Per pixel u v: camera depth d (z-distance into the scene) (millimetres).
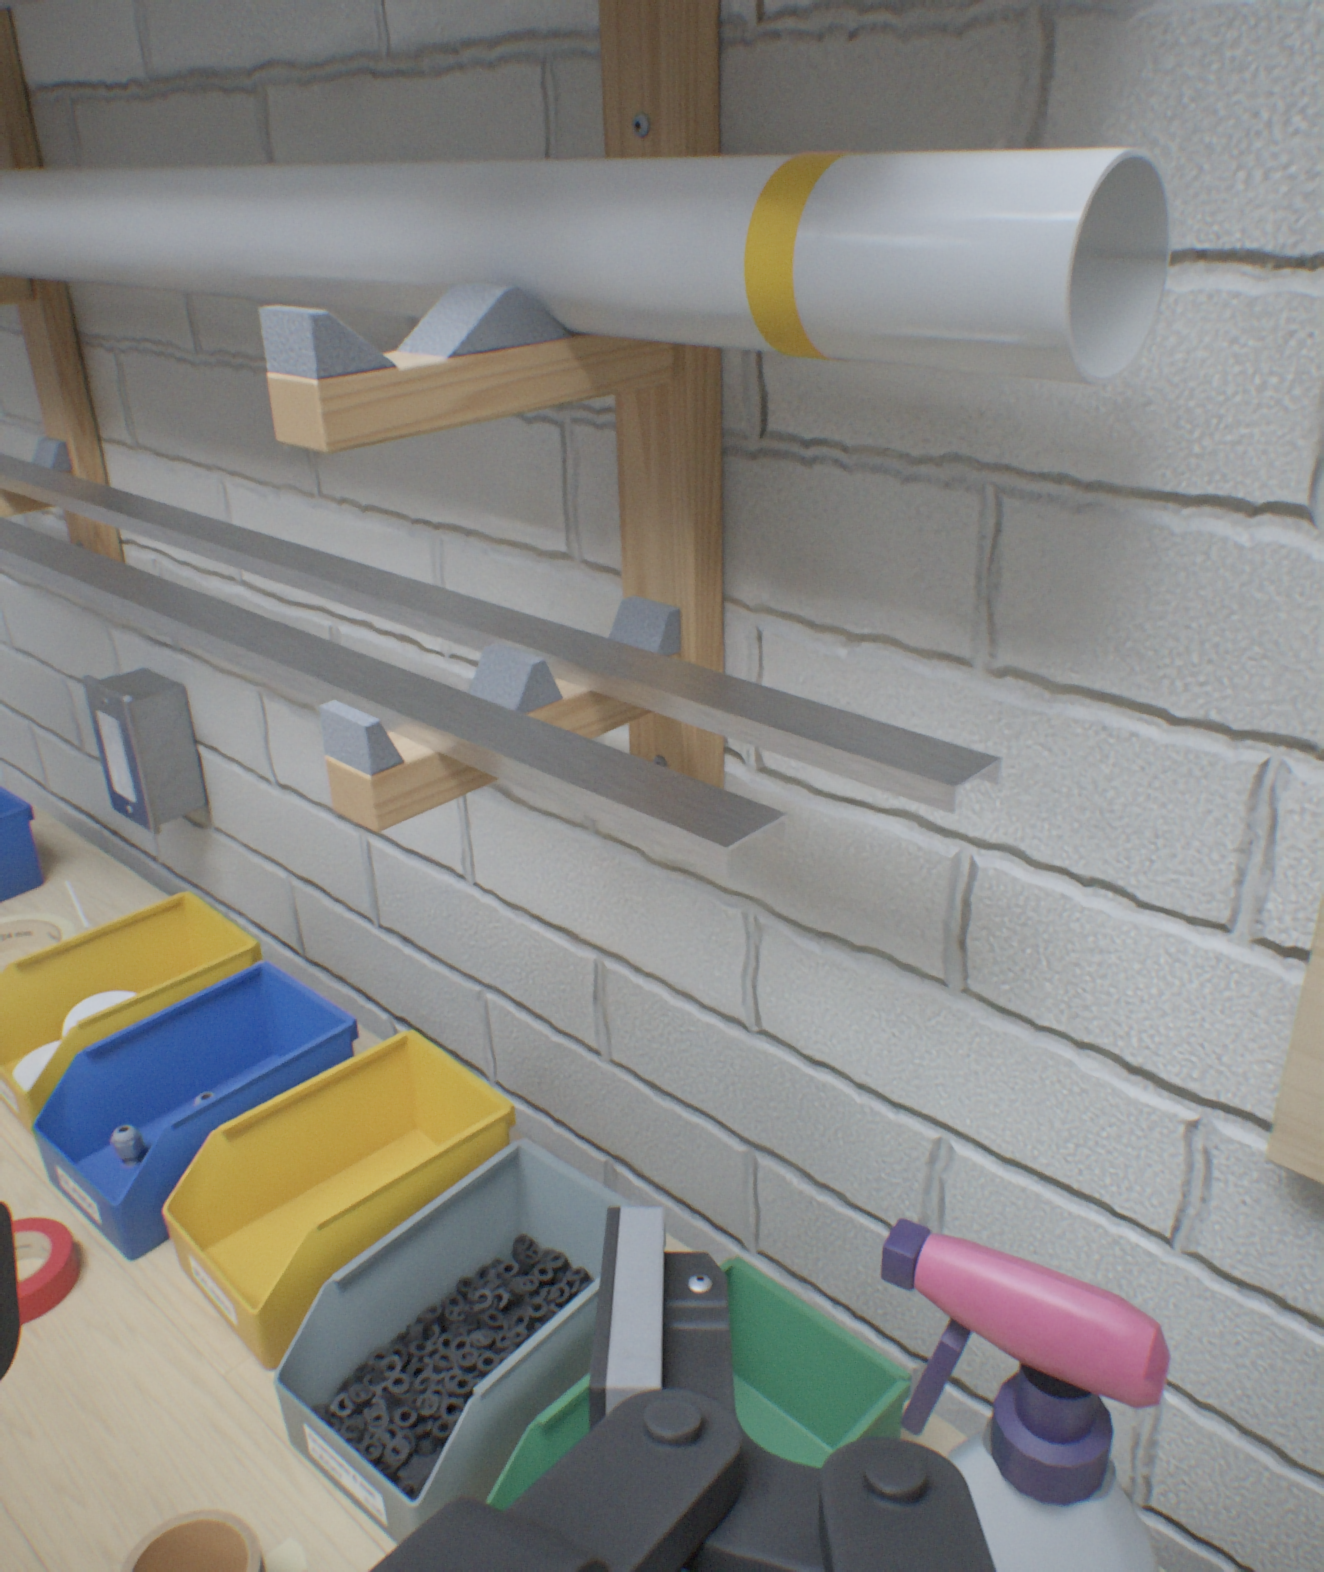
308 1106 781
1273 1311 518
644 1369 125
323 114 672
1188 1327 549
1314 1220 492
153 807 1015
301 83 676
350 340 427
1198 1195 524
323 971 1013
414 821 844
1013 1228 600
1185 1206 530
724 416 558
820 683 570
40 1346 704
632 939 726
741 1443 113
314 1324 639
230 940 936
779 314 409
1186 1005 499
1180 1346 556
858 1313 699
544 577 674
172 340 852
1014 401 465
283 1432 652
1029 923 536
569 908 758
